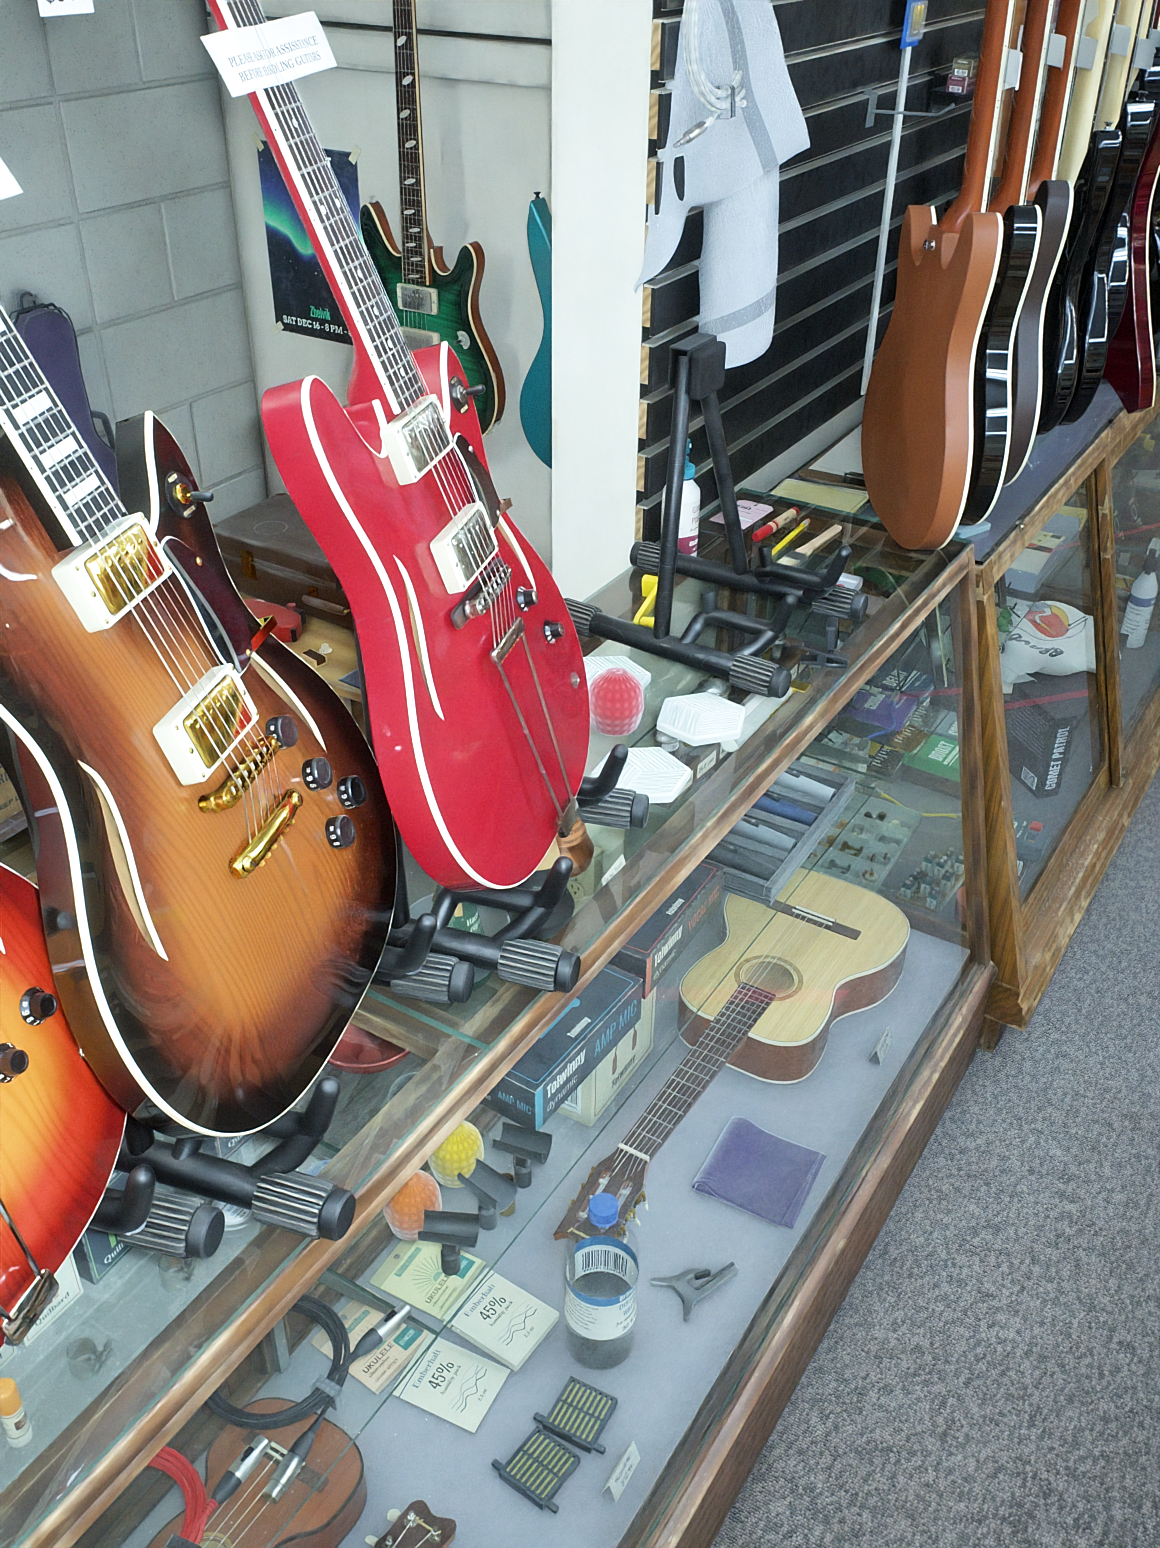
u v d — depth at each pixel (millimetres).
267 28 1011
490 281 2678
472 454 1212
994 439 1843
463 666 1161
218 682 969
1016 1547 1780
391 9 2500
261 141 2813
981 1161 2307
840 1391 1958
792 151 1738
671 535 1681
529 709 1261
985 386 1836
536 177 2523
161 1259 1219
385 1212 1537
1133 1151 2327
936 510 1769
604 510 2018
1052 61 1728
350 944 1105
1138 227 2481
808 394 2364
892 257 2510
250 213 2915
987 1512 1817
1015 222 1737
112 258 2705
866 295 2457
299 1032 1022
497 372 2626
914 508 1842
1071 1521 1808
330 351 2974
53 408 880
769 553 1806
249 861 962
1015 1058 2506
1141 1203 2237
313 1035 1039
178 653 967
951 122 2562
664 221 1768
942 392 1739
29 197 2513
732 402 2126
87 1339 1153
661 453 1965
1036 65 1735
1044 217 1855
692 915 1954
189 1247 973
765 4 1653
